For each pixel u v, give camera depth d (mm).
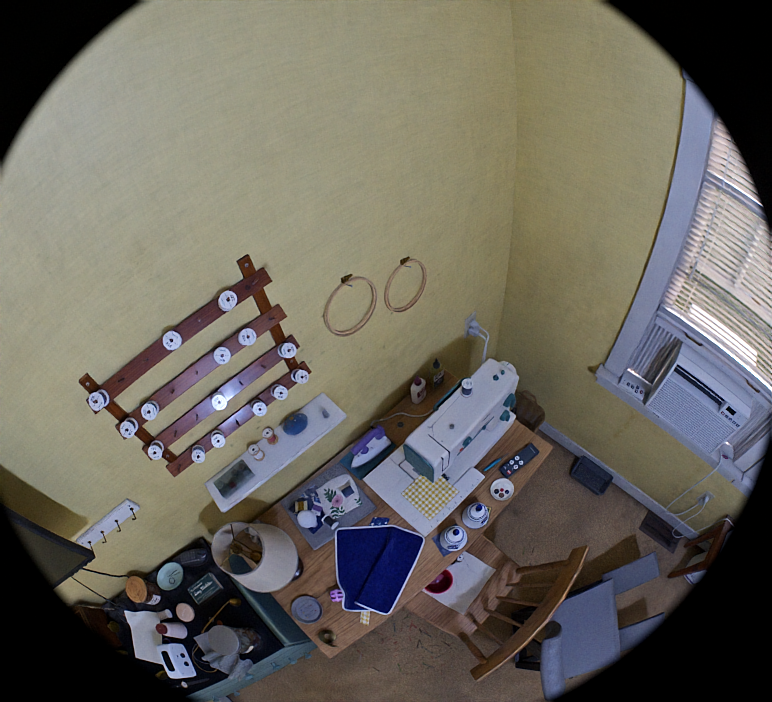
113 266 476
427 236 997
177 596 808
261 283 681
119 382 555
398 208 864
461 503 1068
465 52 704
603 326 1223
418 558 966
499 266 1407
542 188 1100
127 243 477
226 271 641
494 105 886
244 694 1048
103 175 390
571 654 752
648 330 1077
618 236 965
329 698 1056
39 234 350
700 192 646
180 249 553
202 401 735
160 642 675
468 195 1028
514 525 1599
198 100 430
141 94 360
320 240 758
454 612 1029
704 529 1093
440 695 1019
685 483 1150
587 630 801
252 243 650
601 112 744
